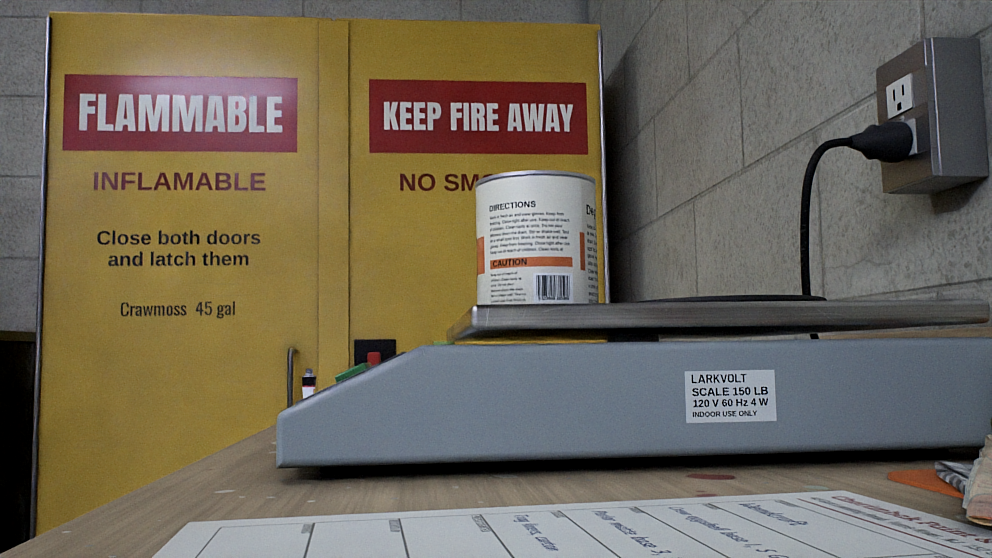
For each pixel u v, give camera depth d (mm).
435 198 1582
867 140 666
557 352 423
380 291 1556
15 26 1989
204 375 1511
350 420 409
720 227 1214
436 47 1609
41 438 1474
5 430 1564
